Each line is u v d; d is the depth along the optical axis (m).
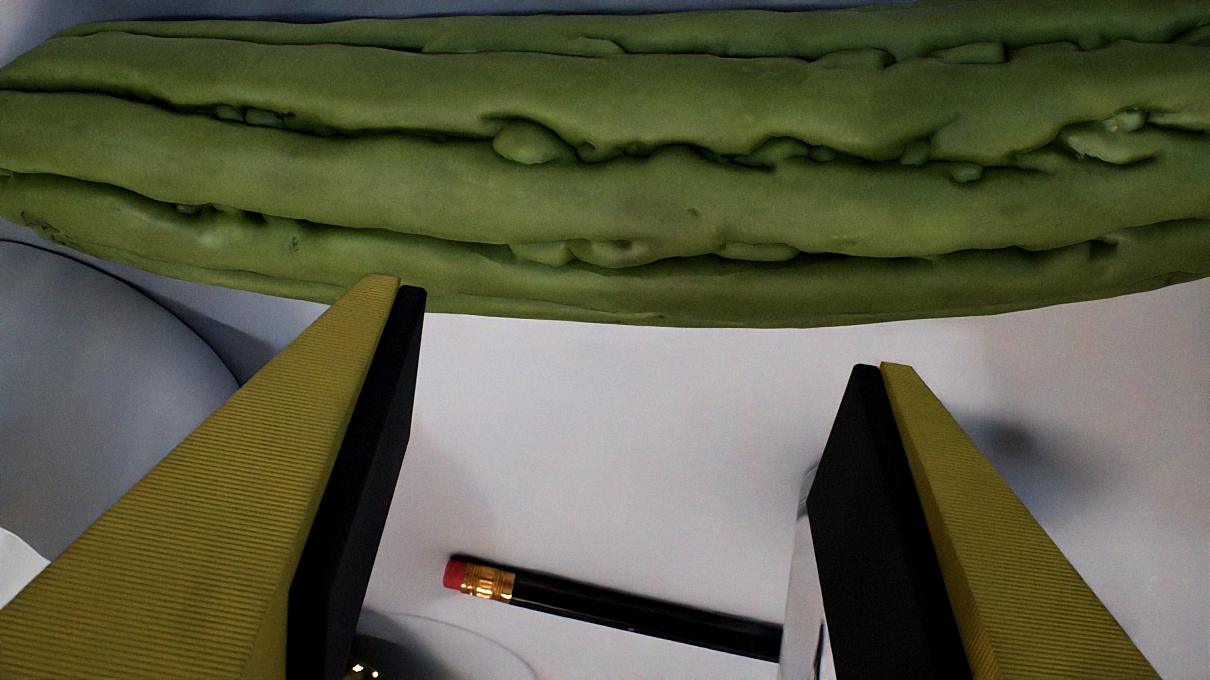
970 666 0.061
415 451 0.232
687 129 0.113
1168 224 0.111
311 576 0.058
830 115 0.109
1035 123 0.106
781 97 0.110
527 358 0.201
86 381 0.181
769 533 0.234
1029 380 0.183
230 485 0.060
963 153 0.108
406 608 0.296
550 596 0.262
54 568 0.052
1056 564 0.067
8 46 0.162
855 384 0.085
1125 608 0.235
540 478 0.232
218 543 0.055
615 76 0.115
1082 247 0.112
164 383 0.195
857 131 0.109
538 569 0.264
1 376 0.172
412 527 0.259
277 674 0.058
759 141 0.112
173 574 0.053
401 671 0.333
